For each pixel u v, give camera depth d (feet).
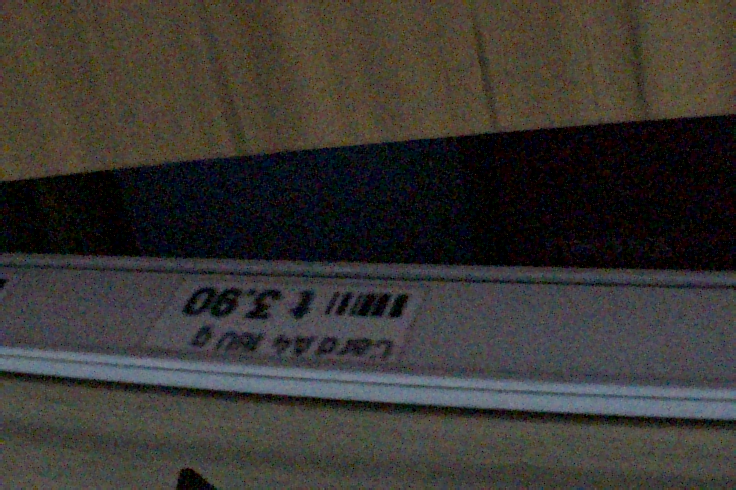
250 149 0.645
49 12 0.642
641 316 0.838
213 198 2.230
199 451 0.914
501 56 0.573
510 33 0.566
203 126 0.647
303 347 0.882
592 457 0.798
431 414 0.826
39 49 0.656
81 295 0.997
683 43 0.540
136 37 0.632
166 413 0.905
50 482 0.995
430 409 0.829
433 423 0.826
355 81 0.605
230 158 2.173
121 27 0.632
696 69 0.544
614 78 0.560
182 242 2.306
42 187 2.295
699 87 0.548
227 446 0.901
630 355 0.806
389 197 2.109
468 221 2.084
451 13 0.571
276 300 0.939
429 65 0.588
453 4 0.568
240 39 0.614
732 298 0.834
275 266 0.966
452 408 0.826
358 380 0.838
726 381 0.754
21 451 0.987
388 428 0.841
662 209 1.539
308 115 0.623
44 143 0.688
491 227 2.263
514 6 0.559
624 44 0.550
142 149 0.668
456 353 0.844
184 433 0.909
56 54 0.654
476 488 0.844
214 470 0.919
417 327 0.877
